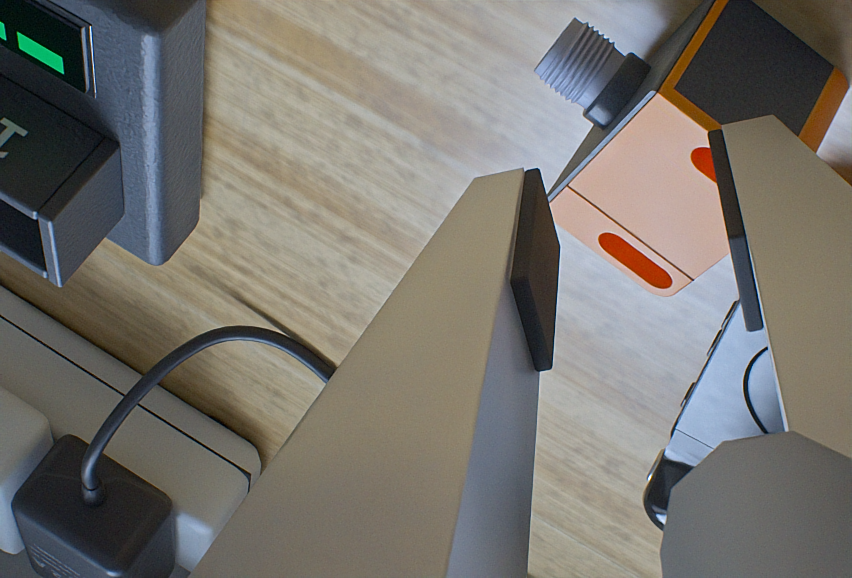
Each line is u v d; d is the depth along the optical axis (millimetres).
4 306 441
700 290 257
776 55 195
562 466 341
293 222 318
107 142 284
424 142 268
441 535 102
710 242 203
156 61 256
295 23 260
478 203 168
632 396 299
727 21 194
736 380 249
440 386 125
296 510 111
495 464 121
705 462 52
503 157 258
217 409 434
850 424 100
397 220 294
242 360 394
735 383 249
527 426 141
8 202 277
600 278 271
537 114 243
